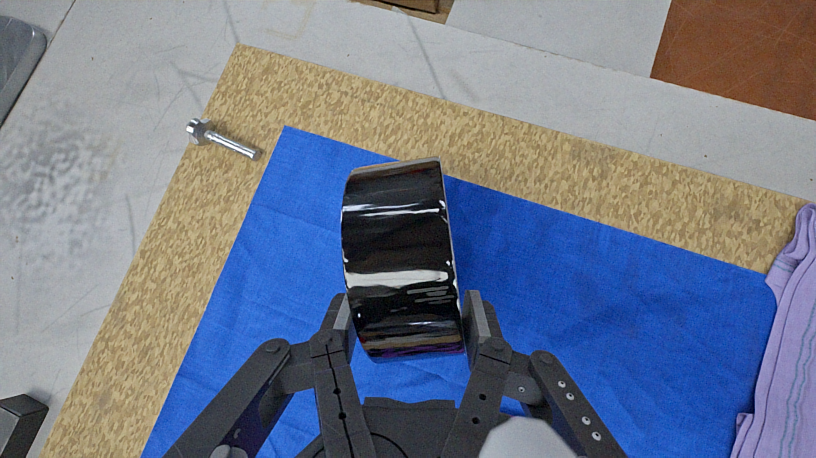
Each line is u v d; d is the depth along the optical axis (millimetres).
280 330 258
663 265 240
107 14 355
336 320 145
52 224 317
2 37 347
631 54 900
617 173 257
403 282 142
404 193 153
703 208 247
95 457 257
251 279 268
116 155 323
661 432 223
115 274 302
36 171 329
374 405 111
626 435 224
